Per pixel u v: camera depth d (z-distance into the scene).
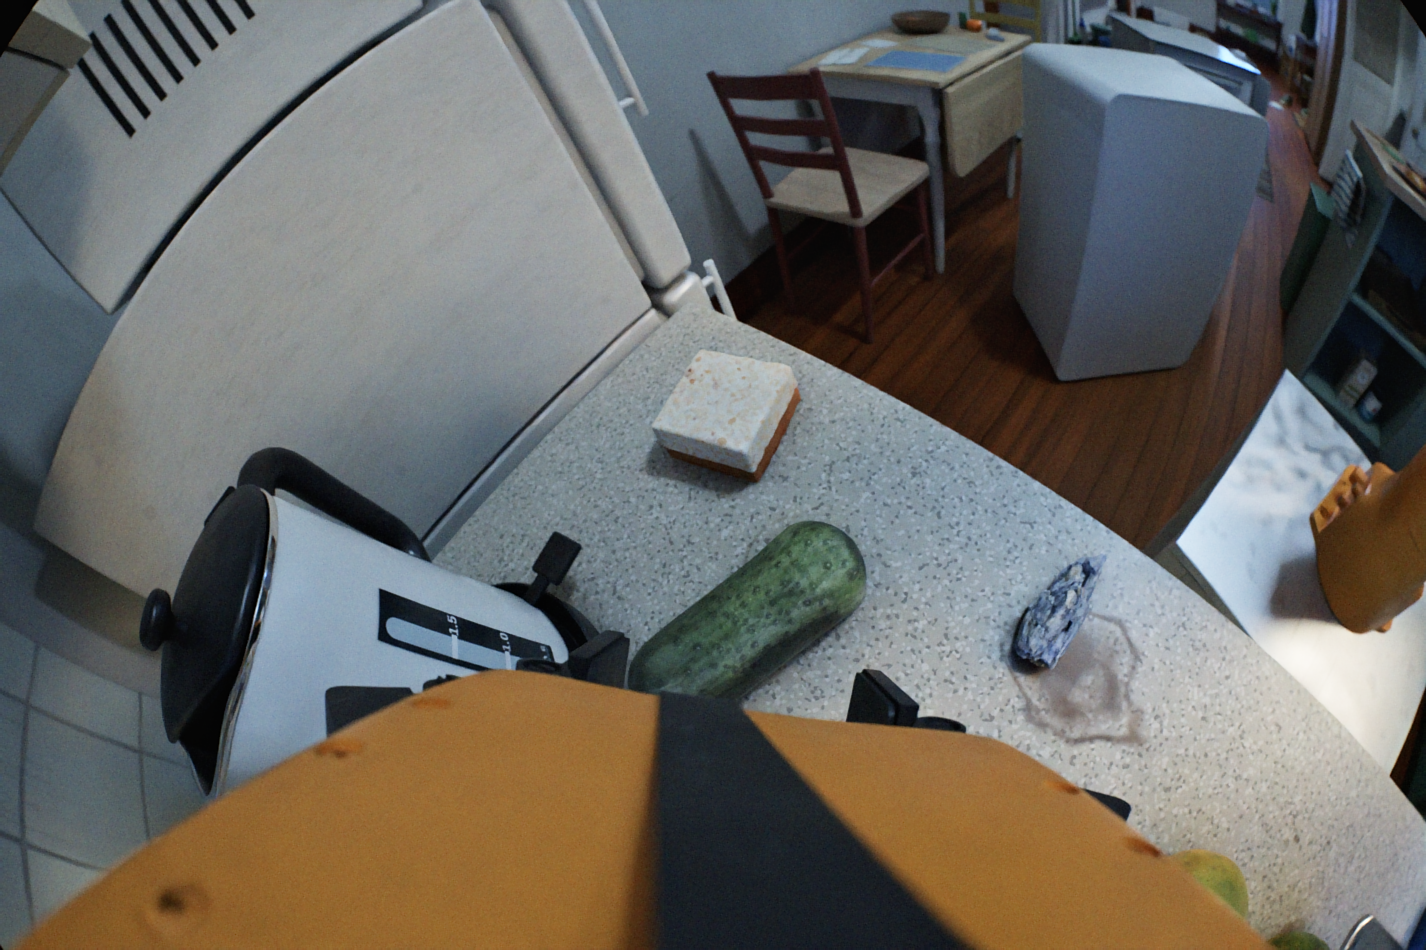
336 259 0.256
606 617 0.321
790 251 1.708
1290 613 0.273
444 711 0.052
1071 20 2.090
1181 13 2.503
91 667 0.168
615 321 0.457
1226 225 0.676
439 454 0.400
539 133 0.304
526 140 0.301
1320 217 0.648
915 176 1.200
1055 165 0.840
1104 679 0.208
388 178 0.251
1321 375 0.784
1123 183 0.689
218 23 0.104
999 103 1.111
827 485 0.317
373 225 0.263
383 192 0.254
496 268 0.349
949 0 1.393
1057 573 0.244
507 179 0.311
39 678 0.103
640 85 1.016
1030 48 0.707
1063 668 0.220
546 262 0.375
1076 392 1.225
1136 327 1.023
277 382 0.266
